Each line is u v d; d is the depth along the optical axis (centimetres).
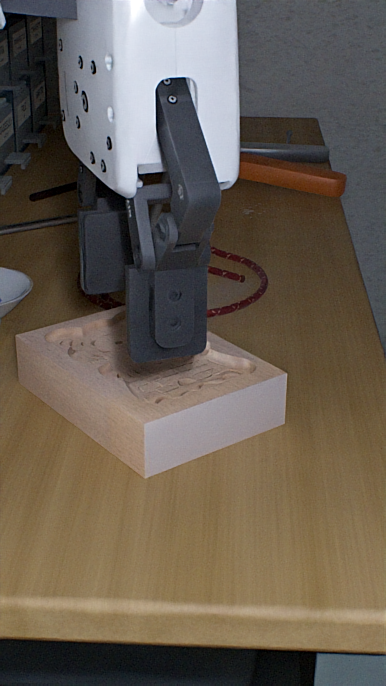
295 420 53.4
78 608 39.9
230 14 34.9
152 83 34.6
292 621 39.6
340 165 126.0
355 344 62.3
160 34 34.1
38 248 78.1
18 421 53.1
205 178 33.9
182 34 34.3
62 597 40.2
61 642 98.6
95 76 36.1
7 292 65.6
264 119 121.1
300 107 123.2
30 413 53.9
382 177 126.3
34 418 53.4
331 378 58.0
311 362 59.9
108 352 55.2
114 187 36.9
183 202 34.0
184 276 38.2
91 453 50.2
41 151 106.1
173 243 35.7
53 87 123.8
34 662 96.1
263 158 93.2
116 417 48.8
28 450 50.4
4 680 93.9
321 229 82.8
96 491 47.1
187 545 43.3
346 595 40.3
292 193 92.4
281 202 89.8
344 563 42.2
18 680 93.9
